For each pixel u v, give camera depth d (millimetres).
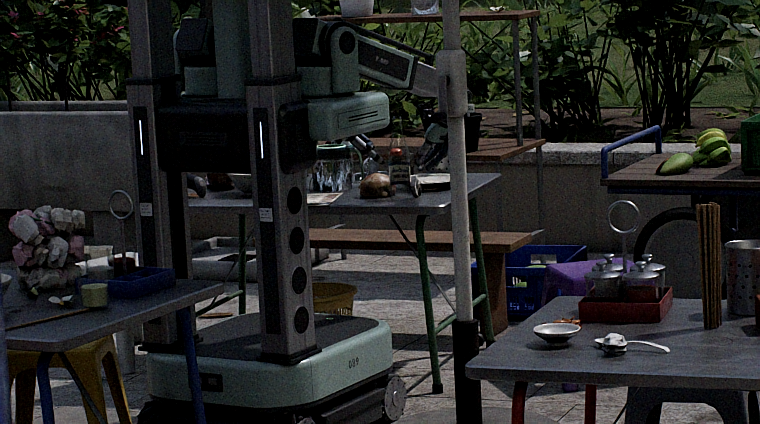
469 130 6673
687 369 3262
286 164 4529
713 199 6700
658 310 3627
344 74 4691
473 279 6165
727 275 3672
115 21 7494
